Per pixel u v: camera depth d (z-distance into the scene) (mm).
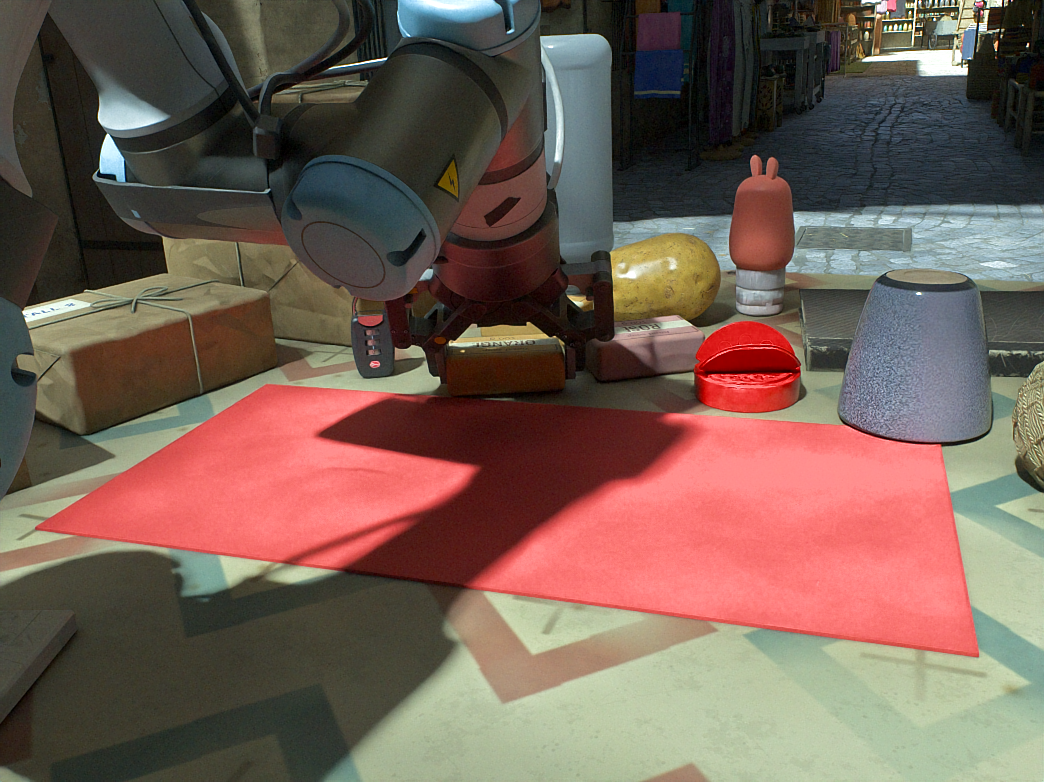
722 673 365
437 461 555
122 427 633
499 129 431
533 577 432
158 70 407
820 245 4637
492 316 605
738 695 353
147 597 435
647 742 332
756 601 406
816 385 647
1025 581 415
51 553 477
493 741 336
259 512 505
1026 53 7992
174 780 325
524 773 321
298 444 588
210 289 727
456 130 405
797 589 413
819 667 366
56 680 380
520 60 438
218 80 423
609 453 554
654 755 326
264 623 411
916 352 538
